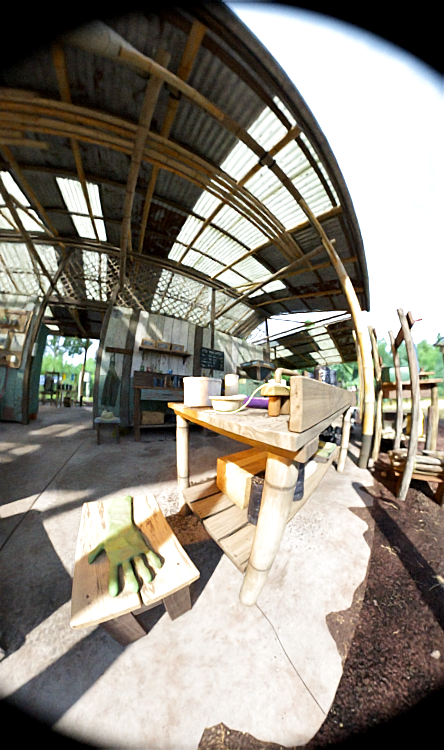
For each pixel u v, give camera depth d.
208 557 0.317
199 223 1.438
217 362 3.156
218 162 0.512
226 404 0.358
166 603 0.101
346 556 0.195
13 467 0.373
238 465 0.519
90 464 0.828
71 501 0.412
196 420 0.429
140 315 2.259
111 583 0.076
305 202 0.674
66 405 3.048
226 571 0.257
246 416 0.288
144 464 1.049
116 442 1.426
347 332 3.432
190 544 0.375
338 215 0.687
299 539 0.349
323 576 0.163
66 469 0.648
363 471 0.685
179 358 2.673
